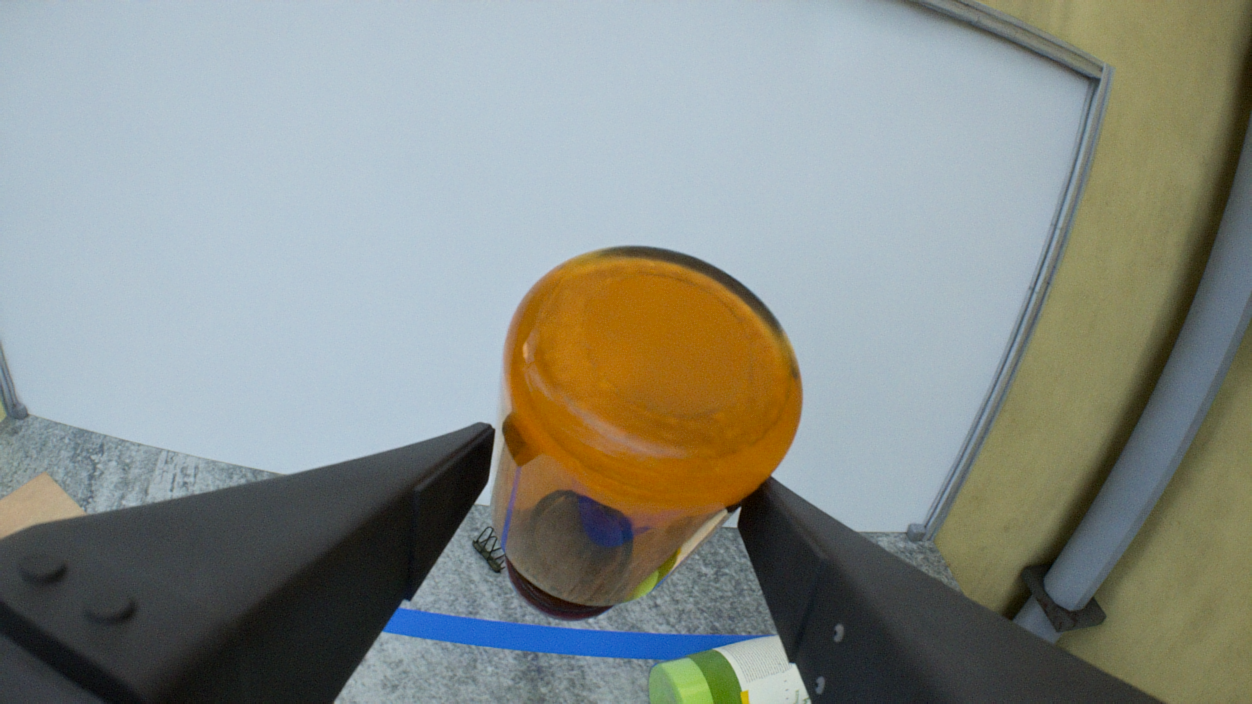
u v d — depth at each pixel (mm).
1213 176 575
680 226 558
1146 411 685
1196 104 531
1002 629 61
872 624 67
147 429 639
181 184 507
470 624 543
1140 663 680
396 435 651
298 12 446
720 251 570
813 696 78
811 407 656
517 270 571
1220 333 561
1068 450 771
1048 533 854
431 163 520
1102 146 565
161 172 499
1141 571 738
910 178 542
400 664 485
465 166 523
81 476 564
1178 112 538
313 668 54
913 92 503
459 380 622
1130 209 600
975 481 783
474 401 634
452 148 515
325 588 57
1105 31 501
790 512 110
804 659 85
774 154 529
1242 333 548
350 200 530
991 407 647
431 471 96
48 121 453
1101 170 578
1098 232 614
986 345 630
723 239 565
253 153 501
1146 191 588
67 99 447
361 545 67
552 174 531
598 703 487
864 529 750
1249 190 499
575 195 541
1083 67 466
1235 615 527
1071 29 504
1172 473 650
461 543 638
